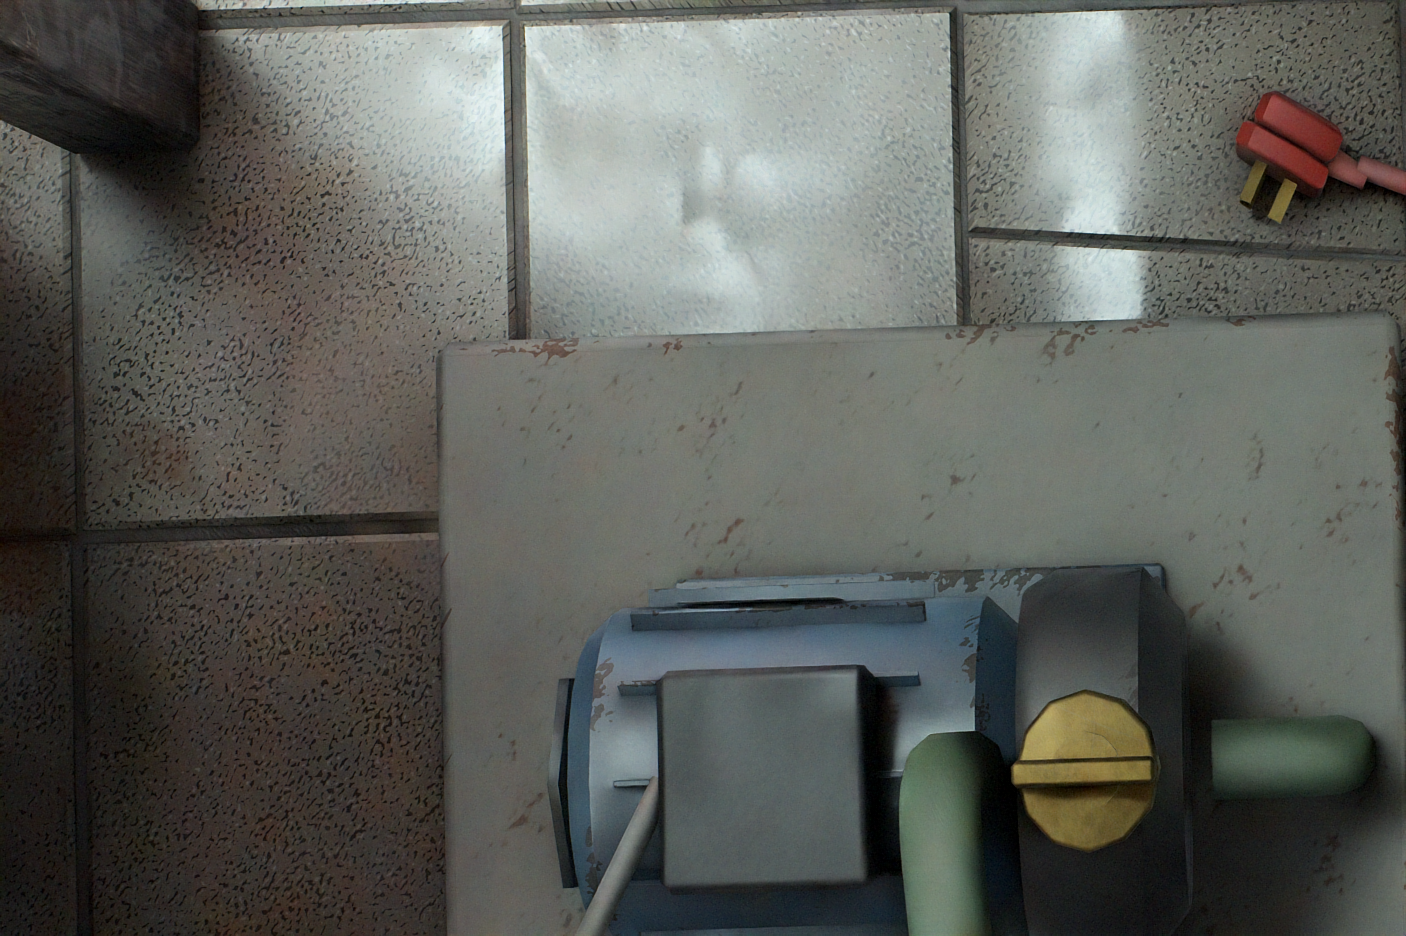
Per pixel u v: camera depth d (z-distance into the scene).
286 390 1.264
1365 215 1.267
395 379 1.264
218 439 1.264
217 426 1.264
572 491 1.163
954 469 1.164
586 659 1.050
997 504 1.163
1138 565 1.152
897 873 1.027
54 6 1.115
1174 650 1.047
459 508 1.163
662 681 1.002
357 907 1.259
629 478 1.163
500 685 1.161
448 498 1.163
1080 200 1.267
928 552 1.163
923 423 1.164
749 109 1.267
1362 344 1.165
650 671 1.038
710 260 1.266
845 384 1.164
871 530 1.163
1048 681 1.025
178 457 1.263
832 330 1.170
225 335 1.265
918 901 0.920
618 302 1.265
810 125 1.267
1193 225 1.267
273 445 1.264
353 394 1.264
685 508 1.163
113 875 1.259
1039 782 0.942
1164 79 1.268
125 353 1.264
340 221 1.266
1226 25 1.269
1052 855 1.023
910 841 0.922
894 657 1.040
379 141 1.267
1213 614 1.162
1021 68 1.268
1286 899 1.160
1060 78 1.268
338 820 1.260
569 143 1.267
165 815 1.260
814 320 1.265
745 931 1.051
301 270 1.265
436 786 1.261
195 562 1.263
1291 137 1.235
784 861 0.998
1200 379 1.165
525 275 1.267
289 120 1.267
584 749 1.029
